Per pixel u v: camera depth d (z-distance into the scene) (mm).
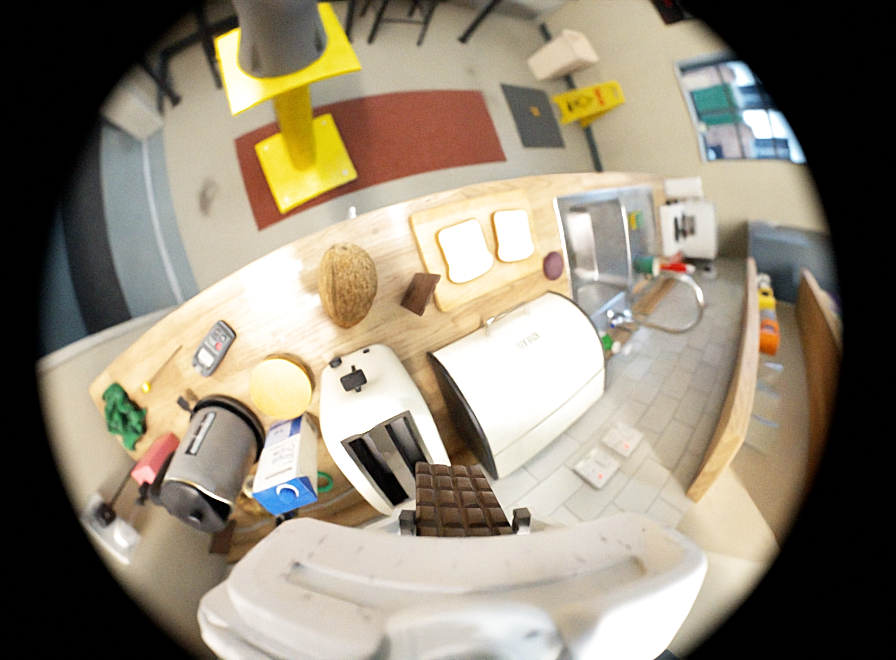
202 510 186
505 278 530
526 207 509
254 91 288
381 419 302
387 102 1040
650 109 994
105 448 180
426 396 546
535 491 460
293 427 383
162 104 415
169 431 307
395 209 422
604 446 484
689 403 439
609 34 757
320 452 473
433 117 1168
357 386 307
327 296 335
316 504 497
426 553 83
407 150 1177
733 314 582
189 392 325
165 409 299
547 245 588
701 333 616
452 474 215
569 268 636
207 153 722
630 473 389
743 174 606
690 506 247
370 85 969
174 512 163
